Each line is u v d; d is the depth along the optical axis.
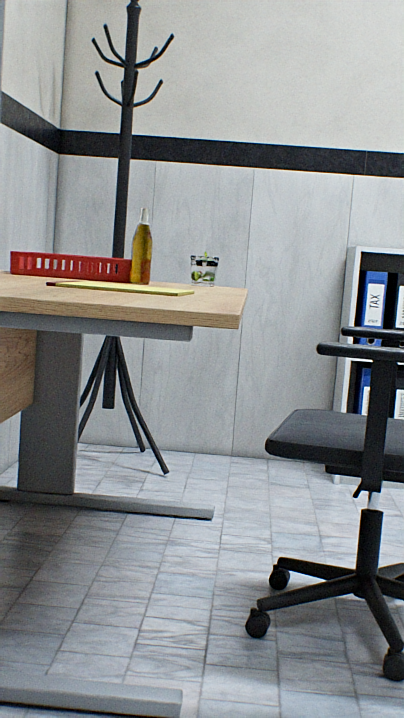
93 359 3.875
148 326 1.565
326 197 3.749
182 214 3.790
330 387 3.829
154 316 1.528
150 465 3.606
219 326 1.523
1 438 3.254
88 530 2.717
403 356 1.777
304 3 3.675
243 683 1.812
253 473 3.601
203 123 3.748
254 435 3.869
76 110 3.772
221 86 3.728
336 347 1.807
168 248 3.808
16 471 3.353
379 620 1.966
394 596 2.119
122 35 3.730
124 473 3.445
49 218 3.719
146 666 1.854
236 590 2.317
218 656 1.926
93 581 2.305
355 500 3.302
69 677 1.782
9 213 3.123
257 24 3.694
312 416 2.207
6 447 3.333
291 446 1.921
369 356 1.793
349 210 3.749
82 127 3.778
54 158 3.722
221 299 2.022
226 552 2.610
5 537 2.596
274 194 3.760
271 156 3.744
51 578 2.304
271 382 3.842
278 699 1.756
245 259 3.794
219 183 3.767
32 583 2.260
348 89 3.700
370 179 3.731
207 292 2.358
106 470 3.470
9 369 2.581
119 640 1.968
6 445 3.331
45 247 3.690
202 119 3.746
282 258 3.785
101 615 2.095
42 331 2.881
